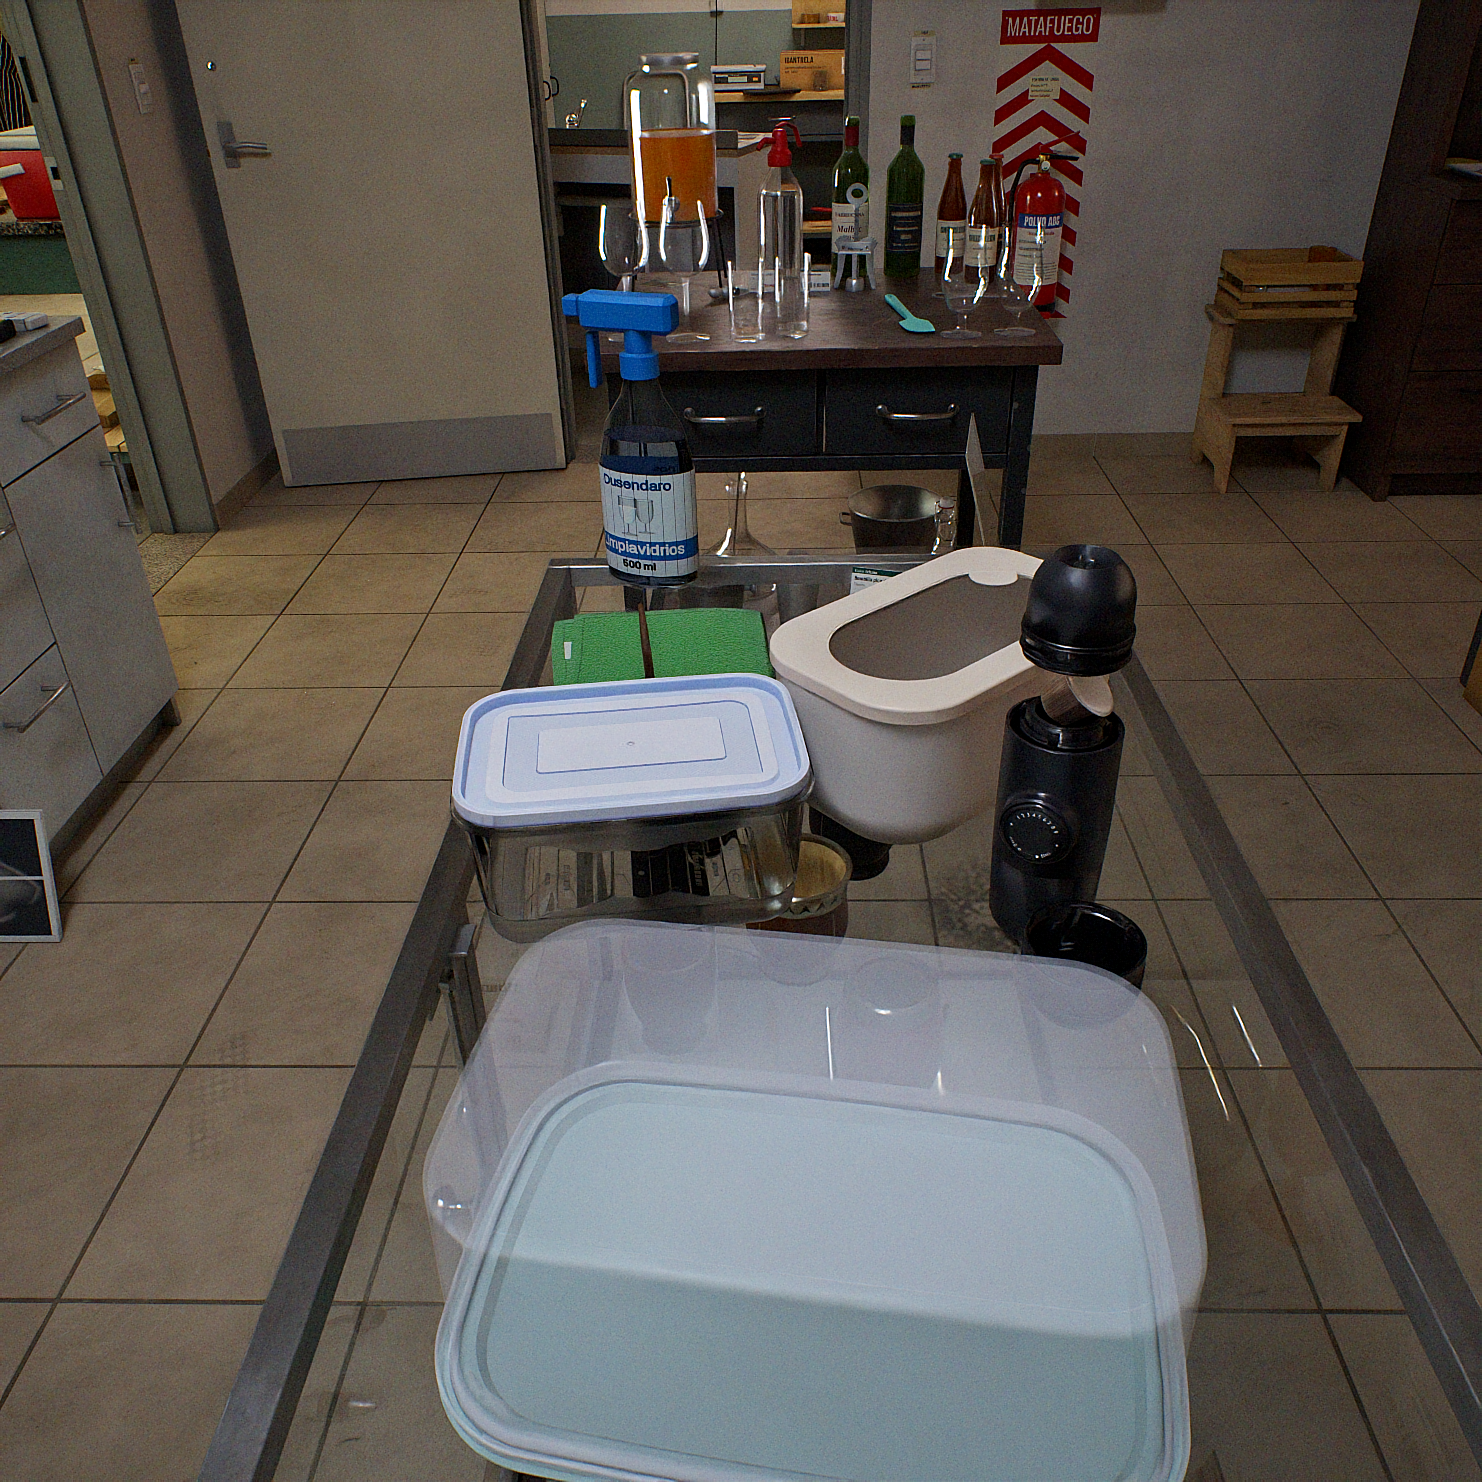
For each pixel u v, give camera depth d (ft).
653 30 22.654
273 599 11.130
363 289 12.599
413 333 12.882
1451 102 11.047
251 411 13.389
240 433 13.112
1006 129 12.134
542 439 13.630
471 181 12.217
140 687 8.587
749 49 22.774
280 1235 5.471
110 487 8.221
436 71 11.693
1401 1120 5.859
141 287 11.280
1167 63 11.809
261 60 11.464
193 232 12.092
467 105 11.872
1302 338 13.108
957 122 12.119
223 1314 5.152
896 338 7.101
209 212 12.435
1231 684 9.409
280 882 7.622
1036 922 2.180
